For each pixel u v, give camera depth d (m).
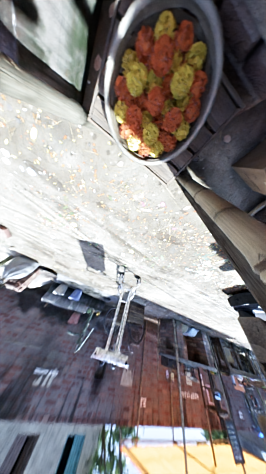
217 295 1.520
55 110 0.291
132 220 0.900
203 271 1.191
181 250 1.030
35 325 2.576
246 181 0.546
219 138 0.480
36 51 0.285
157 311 2.835
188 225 0.824
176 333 2.791
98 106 0.336
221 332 3.012
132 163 0.615
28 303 2.725
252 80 0.258
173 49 0.205
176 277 1.406
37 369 2.240
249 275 0.184
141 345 3.571
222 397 4.032
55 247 1.511
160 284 1.652
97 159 0.637
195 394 3.593
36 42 0.276
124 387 2.781
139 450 2.237
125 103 0.285
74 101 0.340
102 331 3.221
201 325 2.917
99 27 0.361
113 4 0.330
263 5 0.171
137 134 0.316
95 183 0.742
